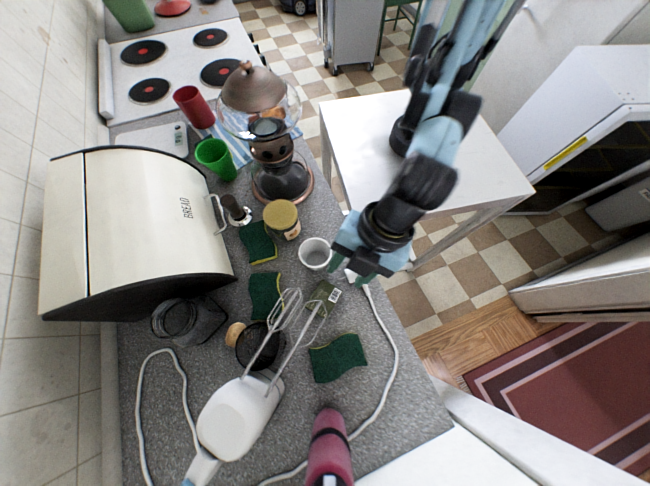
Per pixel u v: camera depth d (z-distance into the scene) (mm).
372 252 259
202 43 914
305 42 2532
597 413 1137
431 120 220
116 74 850
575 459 253
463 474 311
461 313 1343
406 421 415
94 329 455
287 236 525
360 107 718
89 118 686
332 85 2220
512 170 609
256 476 387
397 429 411
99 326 467
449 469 329
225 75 826
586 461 246
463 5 226
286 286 519
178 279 393
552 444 282
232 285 522
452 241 906
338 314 493
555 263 1460
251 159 668
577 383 1189
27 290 374
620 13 1013
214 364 457
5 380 311
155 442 407
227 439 260
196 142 706
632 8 980
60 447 338
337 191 1709
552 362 1230
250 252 527
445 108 224
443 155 209
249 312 497
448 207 565
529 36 1333
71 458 346
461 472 316
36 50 590
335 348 443
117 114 760
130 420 421
